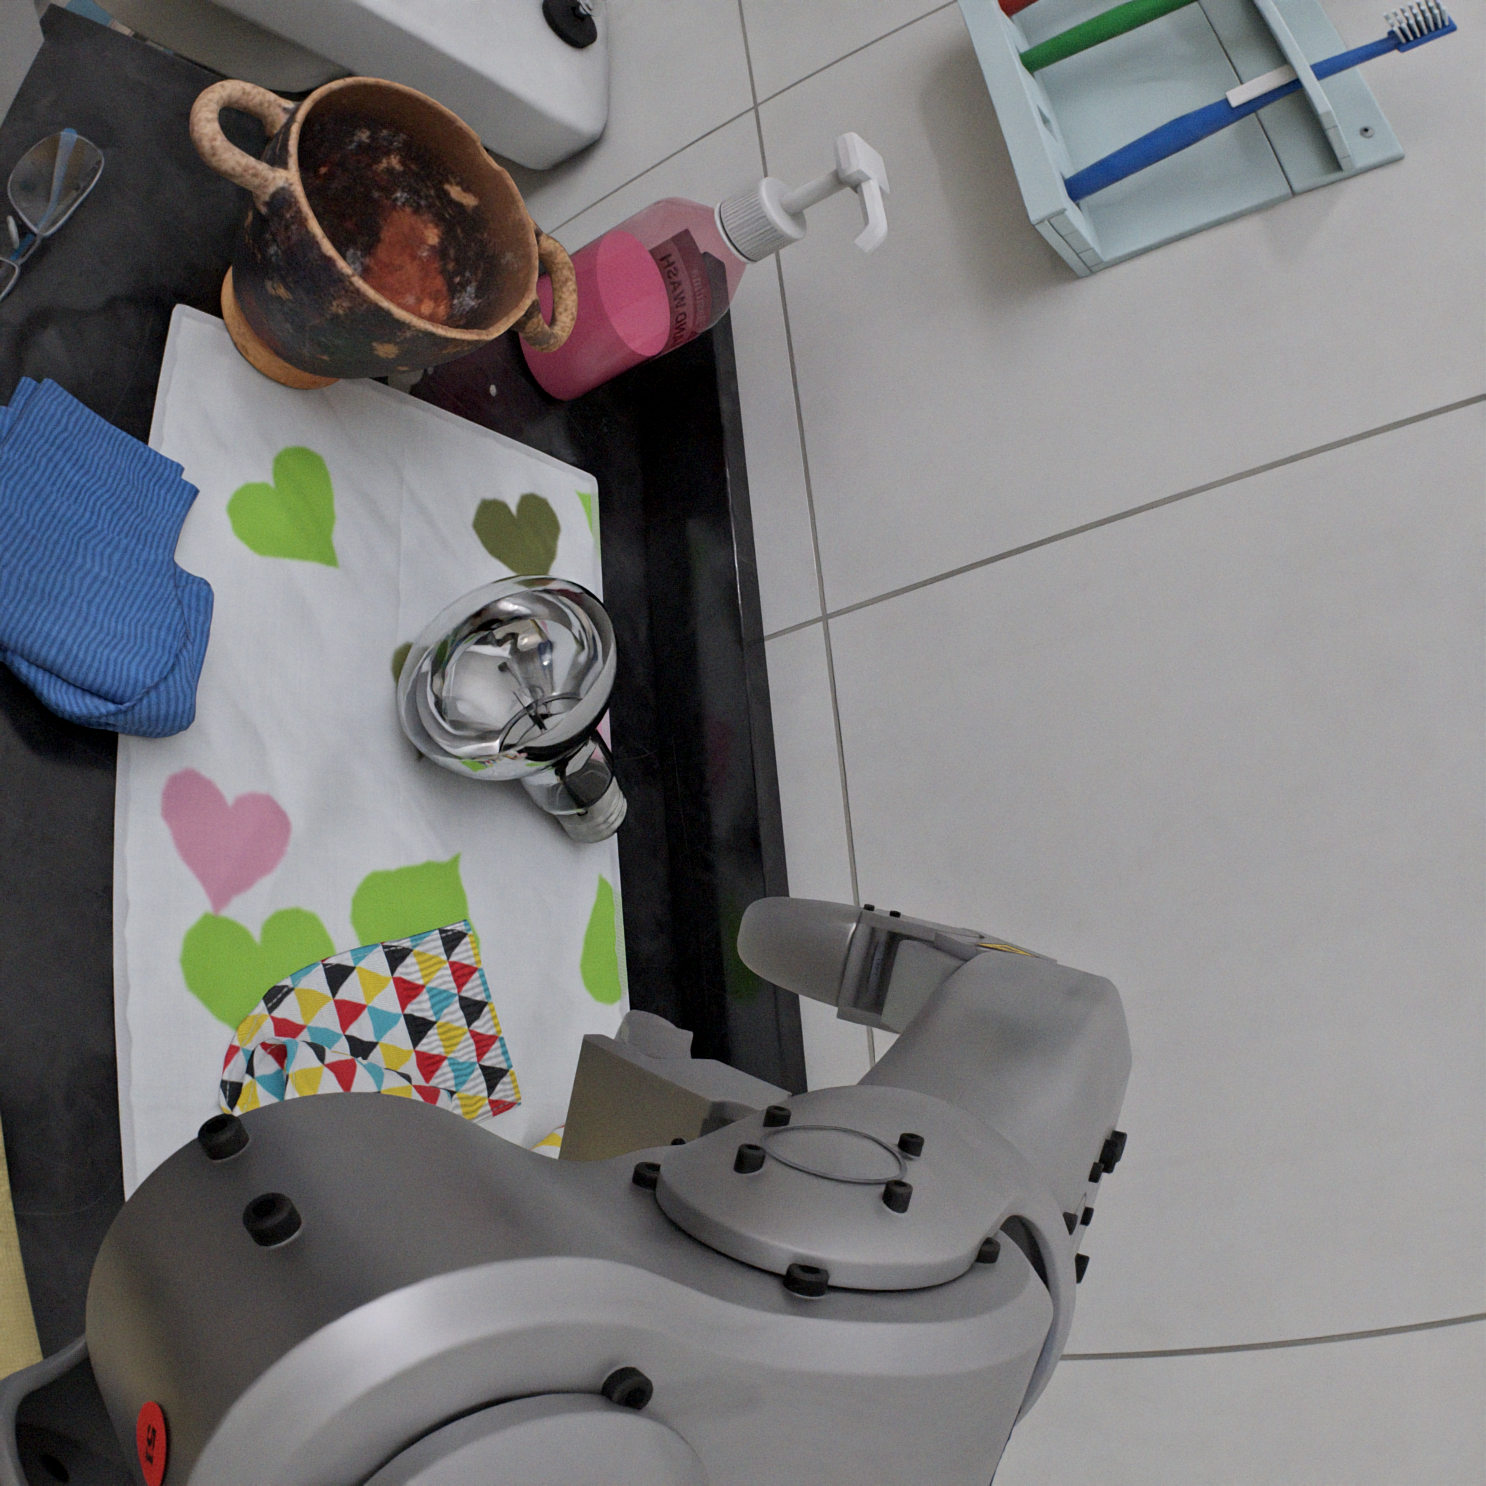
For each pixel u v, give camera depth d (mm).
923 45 524
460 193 413
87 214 345
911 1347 101
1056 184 411
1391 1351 306
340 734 394
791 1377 96
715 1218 113
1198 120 391
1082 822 418
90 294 343
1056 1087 175
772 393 544
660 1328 88
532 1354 81
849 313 524
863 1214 114
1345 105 379
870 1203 116
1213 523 404
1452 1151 312
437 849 416
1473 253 347
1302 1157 344
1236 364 405
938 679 465
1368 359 372
